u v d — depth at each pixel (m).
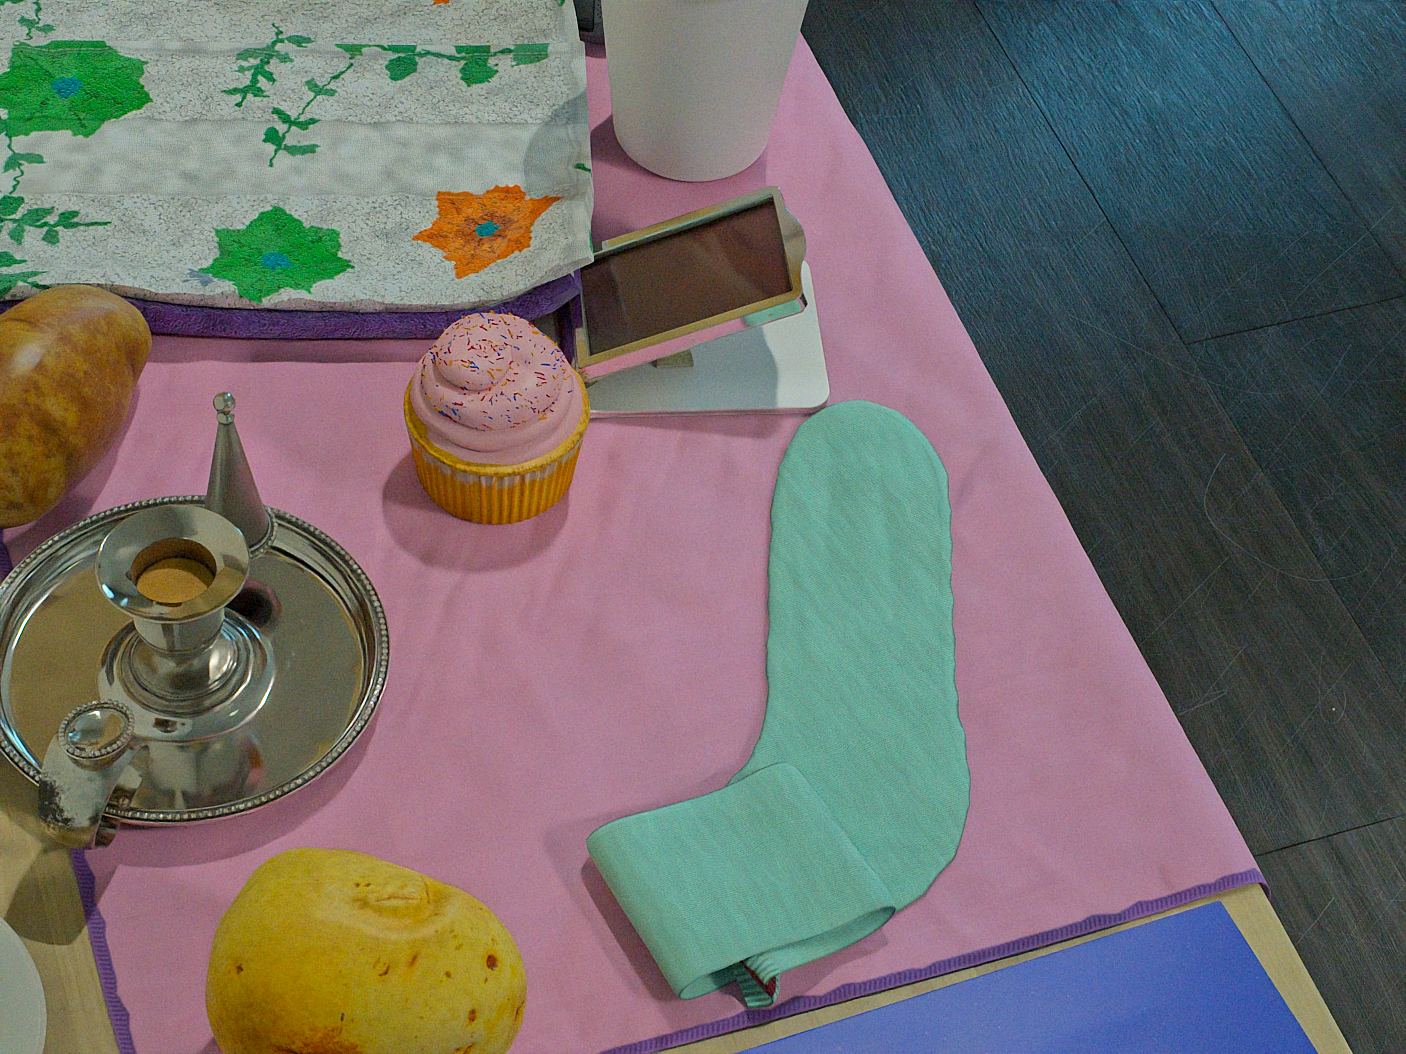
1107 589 1.921
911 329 1.029
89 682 0.903
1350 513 1.982
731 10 0.990
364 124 1.056
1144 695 0.930
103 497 0.954
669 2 0.989
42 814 0.836
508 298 0.999
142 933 0.849
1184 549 1.949
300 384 0.993
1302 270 2.132
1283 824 1.809
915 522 0.969
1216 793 0.912
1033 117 2.220
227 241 1.012
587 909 0.865
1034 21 2.293
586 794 0.892
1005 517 0.975
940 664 0.932
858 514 0.970
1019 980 0.833
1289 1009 0.830
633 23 1.009
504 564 0.948
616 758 0.901
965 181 2.168
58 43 1.072
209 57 1.073
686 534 0.962
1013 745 0.916
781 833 0.873
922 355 1.021
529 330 0.943
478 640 0.927
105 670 0.905
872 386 1.011
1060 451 1.998
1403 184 2.201
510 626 0.931
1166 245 2.139
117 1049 0.824
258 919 0.778
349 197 1.030
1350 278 2.130
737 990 0.851
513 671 0.920
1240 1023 0.826
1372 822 1.815
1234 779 1.828
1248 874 0.889
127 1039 0.826
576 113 1.067
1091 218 2.152
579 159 1.048
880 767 0.904
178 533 0.877
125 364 0.948
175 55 1.072
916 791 0.899
